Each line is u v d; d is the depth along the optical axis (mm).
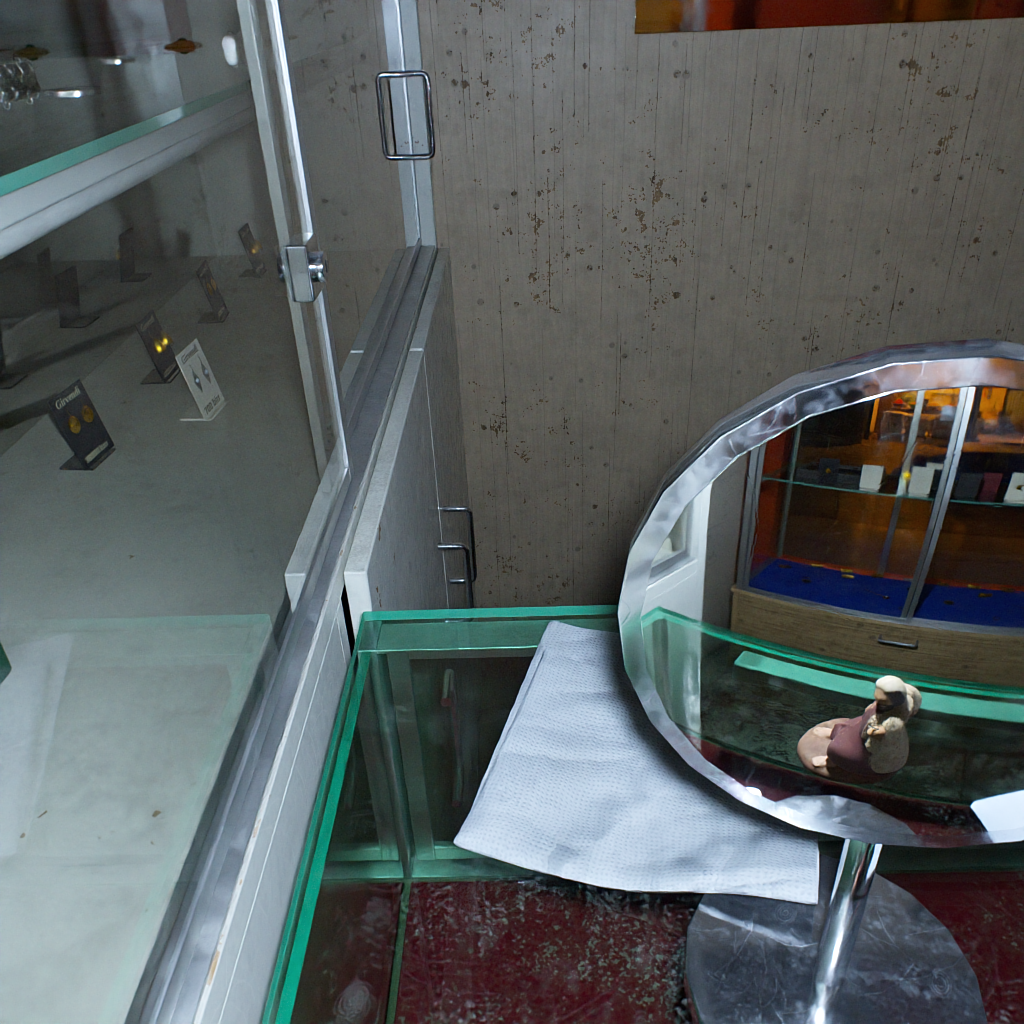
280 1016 351
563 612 562
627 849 394
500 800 417
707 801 417
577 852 393
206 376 799
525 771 434
